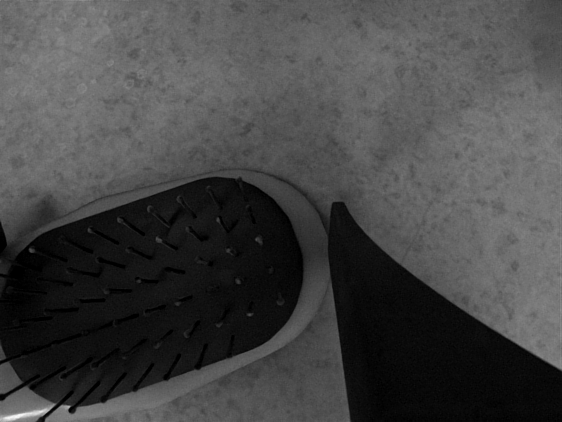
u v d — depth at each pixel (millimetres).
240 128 146
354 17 152
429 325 67
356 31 151
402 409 52
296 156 145
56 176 143
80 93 147
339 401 133
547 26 153
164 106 147
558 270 140
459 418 51
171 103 147
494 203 143
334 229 106
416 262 140
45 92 147
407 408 52
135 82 148
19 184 142
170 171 143
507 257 140
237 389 134
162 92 147
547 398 53
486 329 66
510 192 144
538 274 140
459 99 148
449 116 147
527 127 147
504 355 61
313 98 148
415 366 59
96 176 143
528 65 150
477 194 143
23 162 143
